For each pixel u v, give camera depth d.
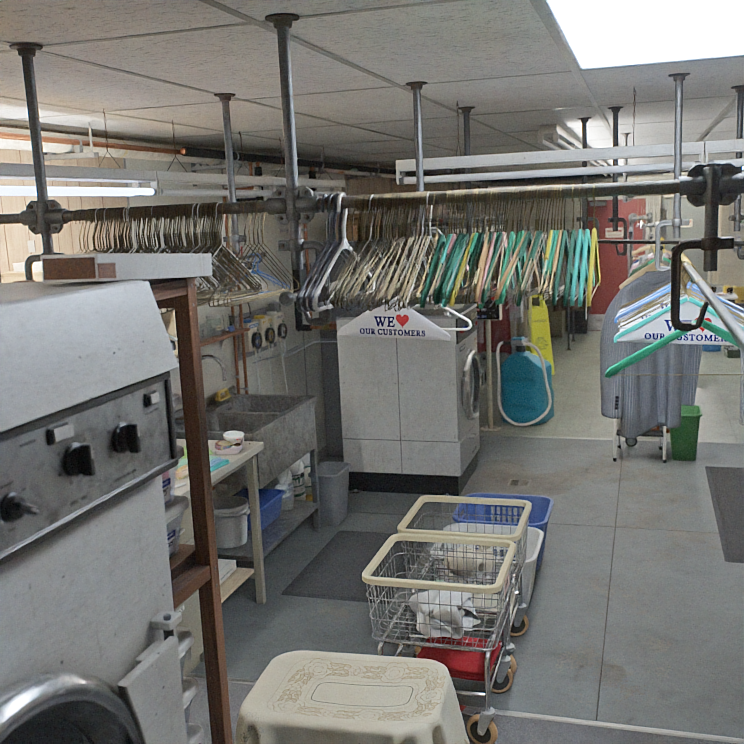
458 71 2.867
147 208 2.108
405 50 2.443
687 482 6.446
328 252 1.962
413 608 3.618
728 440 7.492
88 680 1.327
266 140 5.216
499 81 3.148
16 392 1.169
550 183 13.554
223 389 5.566
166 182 3.824
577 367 11.067
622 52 2.649
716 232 1.764
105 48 2.223
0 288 1.480
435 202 1.914
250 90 3.079
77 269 1.455
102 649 1.432
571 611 4.507
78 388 1.286
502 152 7.527
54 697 1.240
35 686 1.220
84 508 1.328
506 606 3.833
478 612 3.675
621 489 6.358
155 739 1.484
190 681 1.966
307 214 2.005
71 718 1.356
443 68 2.790
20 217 2.209
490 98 3.628
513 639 4.245
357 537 5.643
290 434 5.252
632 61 2.834
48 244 2.211
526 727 3.529
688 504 5.987
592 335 13.612
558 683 3.840
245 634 4.420
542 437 7.854
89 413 1.343
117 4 1.769
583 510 5.964
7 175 2.815
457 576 3.780
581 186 1.822
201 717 3.704
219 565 4.647
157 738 1.490
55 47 2.183
